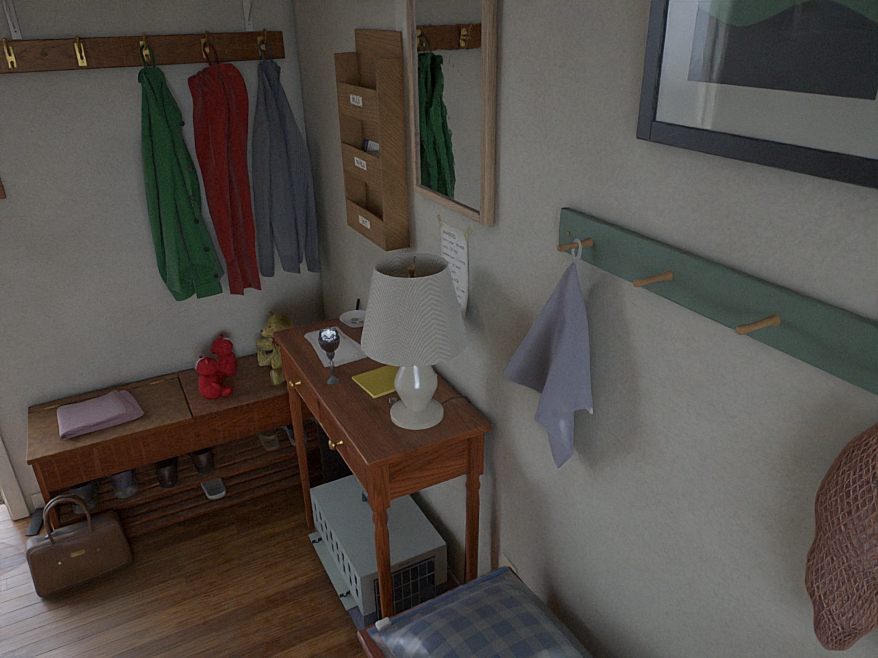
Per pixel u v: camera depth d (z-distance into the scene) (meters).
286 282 2.735
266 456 2.619
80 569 2.232
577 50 1.126
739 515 1.036
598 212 1.169
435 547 2.014
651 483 1.205
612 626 1.421
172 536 2.481
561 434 1.279
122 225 2.365
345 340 2.092
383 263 1.593
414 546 2.019
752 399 0.965
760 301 0.895
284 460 2.840
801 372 0.885
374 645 1.455
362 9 1.844
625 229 1.110
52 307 2.361
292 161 2.418
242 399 2.456
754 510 1.007
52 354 2.421
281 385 2.542
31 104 2.107
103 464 2.283
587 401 1.226
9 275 2.260
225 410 2.406
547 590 1.642
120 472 2.503
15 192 2.177
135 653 2.033
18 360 2.375
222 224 2.411
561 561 1.550
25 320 2.336
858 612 0.815
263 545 2.430
